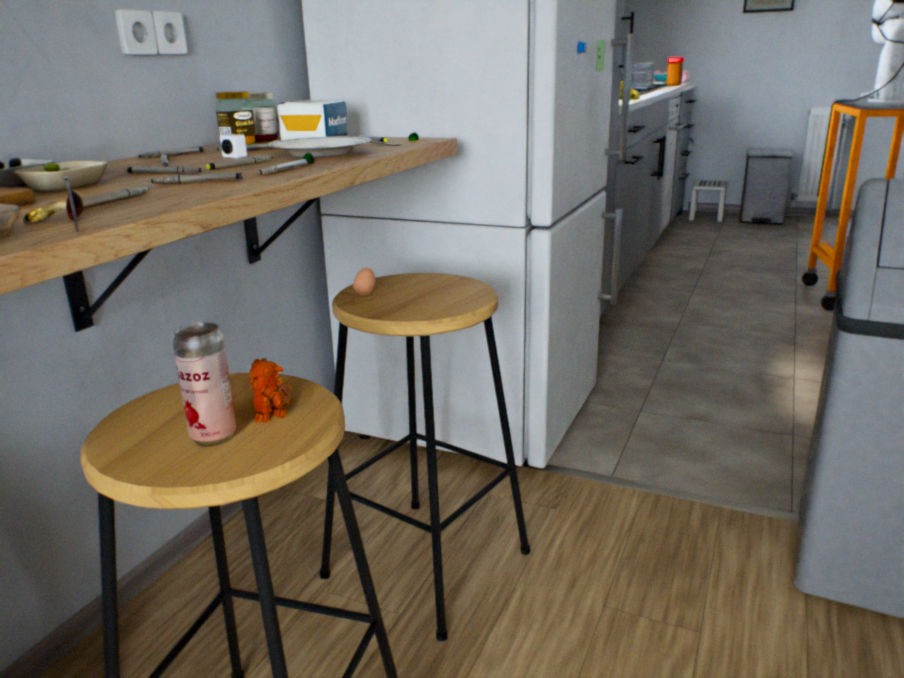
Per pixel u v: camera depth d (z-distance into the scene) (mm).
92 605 1507
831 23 4596
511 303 1842
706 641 1439
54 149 1309
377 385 2111
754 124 4965
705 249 4267
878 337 1308
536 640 1453
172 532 1705
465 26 1653
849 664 1377
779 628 1466
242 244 1802
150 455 877
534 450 1964
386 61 1760
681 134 4453
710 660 1394
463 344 1942
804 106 4809
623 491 1937
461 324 1322
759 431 2220
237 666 1357
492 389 1953
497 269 1826
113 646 974
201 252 1676
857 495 1418
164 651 1455
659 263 4013
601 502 1893
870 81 4615
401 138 1655
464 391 1992
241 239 1796
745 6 4734
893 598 1455
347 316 1347
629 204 3193
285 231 1954
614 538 1751
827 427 1405
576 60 1755
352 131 1863
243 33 1713
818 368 2642
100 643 1481
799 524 1699
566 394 2096
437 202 1832
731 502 1873
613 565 1659
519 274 1806
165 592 1618
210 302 1724
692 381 2569
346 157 1357
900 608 1455
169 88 1531
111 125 1412
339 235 1988
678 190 4662
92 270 1413
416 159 1466
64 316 1370
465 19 1648
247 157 1400
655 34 5028
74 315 1378
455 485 1987
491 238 1804
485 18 1629
